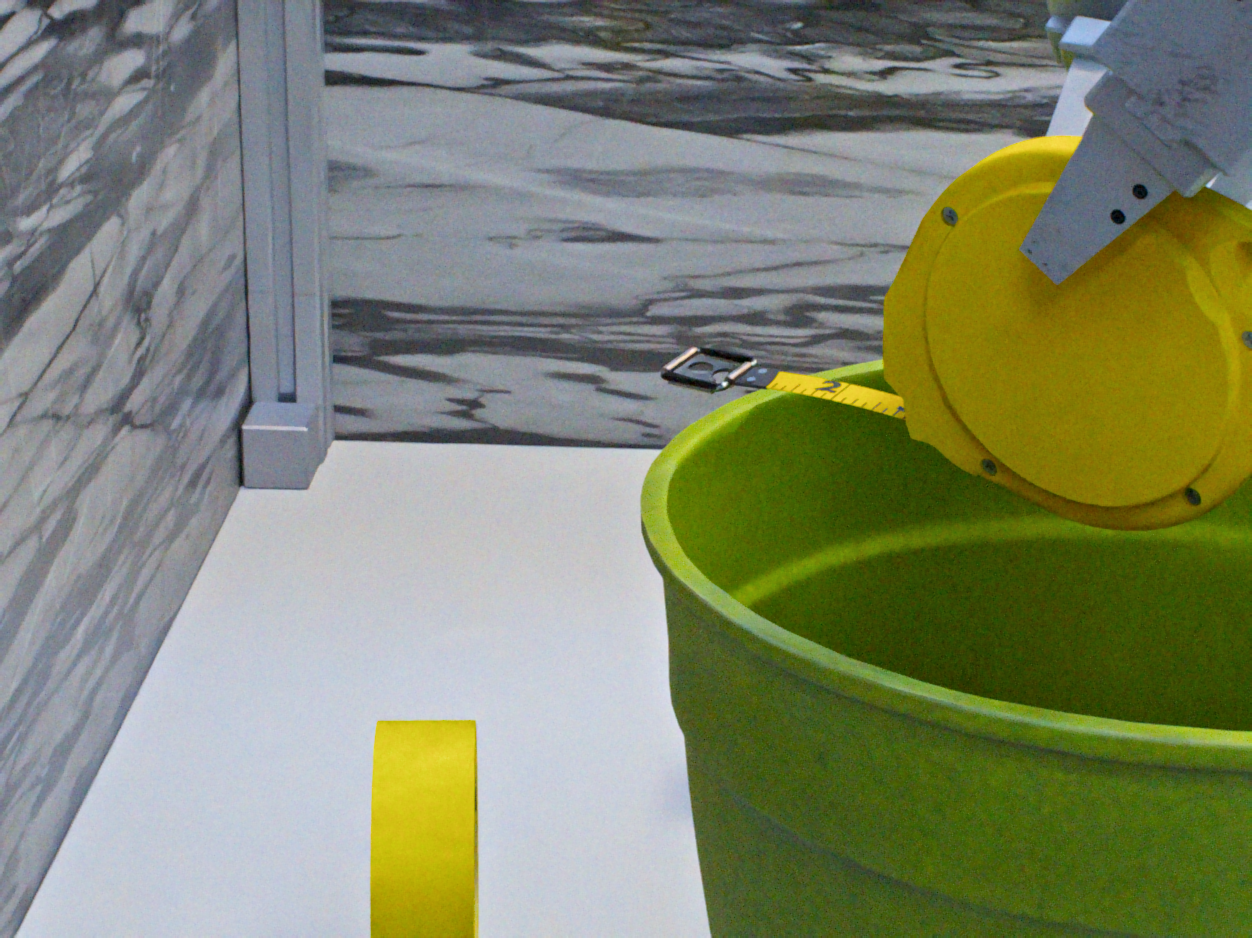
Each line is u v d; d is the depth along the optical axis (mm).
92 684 1306
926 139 1630
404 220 1663
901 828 743
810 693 750
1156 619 986
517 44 1625
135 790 1303
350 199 1661
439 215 1661
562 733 1359
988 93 1619
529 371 1689
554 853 1253
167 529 1454
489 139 1644
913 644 975
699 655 797
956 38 1609
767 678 763
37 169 1187
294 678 1412
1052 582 985
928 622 976
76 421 1263
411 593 1507
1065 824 720
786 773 768
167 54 1422
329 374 1684
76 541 1269
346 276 1676
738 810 799
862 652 965
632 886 1227
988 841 731
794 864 781
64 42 1224
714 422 898
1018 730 709
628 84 1629
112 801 1293
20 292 1166
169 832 1267
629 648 1447
